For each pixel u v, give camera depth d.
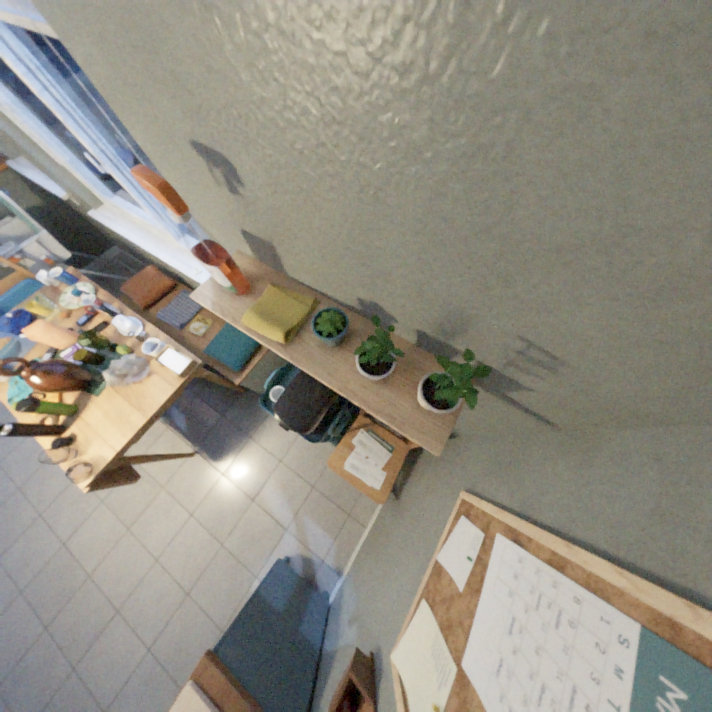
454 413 0.474
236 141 0.332
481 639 0.378
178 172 0.497
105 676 1.379
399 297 0.420
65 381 1.144
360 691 0.559
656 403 0.298
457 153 0.201
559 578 0.326
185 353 1.316
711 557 0.226
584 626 0.274
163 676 1.370
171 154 0.454
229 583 1.518
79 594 1.526
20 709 1.342
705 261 0.171
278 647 0.967
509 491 0.532
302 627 1.122
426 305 0.396
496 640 0.360
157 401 1.218
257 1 0.193
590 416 0.394
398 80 0.184
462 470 0.800
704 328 0.205
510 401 0.505
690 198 0.152
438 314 0.398
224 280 0.542
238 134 0.320
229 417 1.918
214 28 0.228
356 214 0.319
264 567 1.542
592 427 0.416
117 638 1.439
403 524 1.028
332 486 1.702
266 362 1.731
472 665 0.368
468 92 0.169
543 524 0.409
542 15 0.129
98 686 1.364
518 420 0.558
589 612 0.277
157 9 0.243
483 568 0.464
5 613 1.505
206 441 1.854
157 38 0.270
